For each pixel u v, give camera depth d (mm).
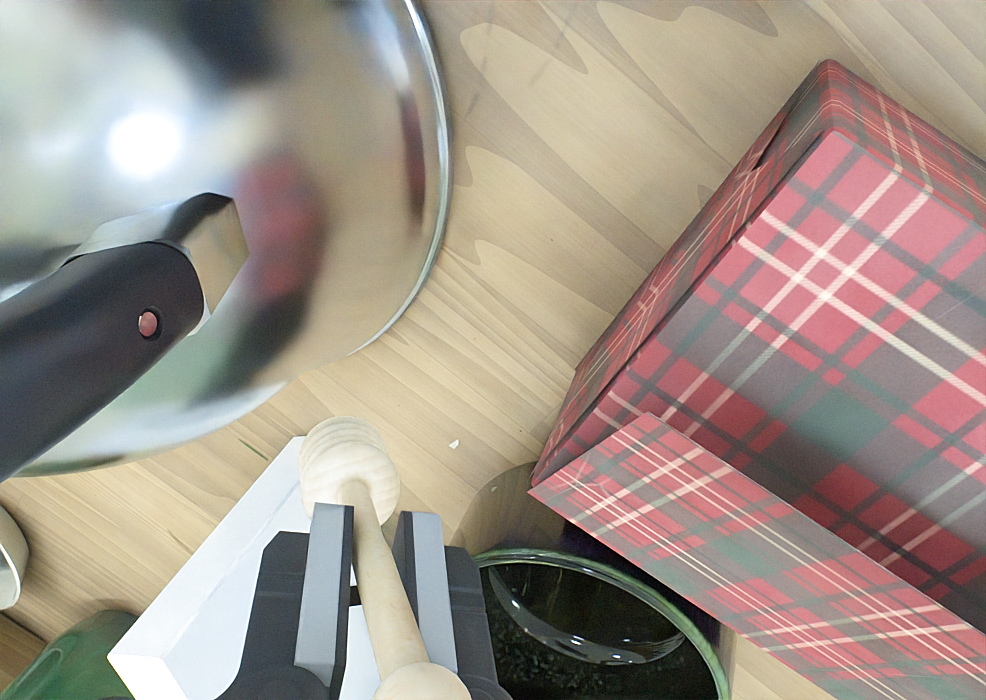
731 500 197
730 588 236
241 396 242
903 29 222
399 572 131
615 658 359
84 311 148
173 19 190
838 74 217
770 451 222
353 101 236
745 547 213
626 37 245
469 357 327
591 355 290
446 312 319
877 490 218
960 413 200
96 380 149
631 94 253
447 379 337
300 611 118
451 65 266
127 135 182
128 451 232
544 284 298
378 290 284
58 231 177
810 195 184
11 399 135
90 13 179
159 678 278
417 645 101
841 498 223
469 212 292
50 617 555
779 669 363
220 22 199
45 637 572
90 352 147
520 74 261
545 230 286
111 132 180
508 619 365
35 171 173
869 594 200
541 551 270
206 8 197
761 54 236
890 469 214
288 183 214
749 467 227
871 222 183
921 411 202
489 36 258
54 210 176
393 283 289
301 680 101
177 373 212
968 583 225
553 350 312
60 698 456
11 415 135
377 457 165
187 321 173
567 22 248
